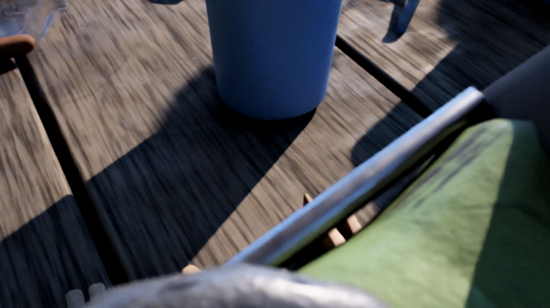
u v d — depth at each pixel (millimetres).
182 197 255
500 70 329
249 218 246
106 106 304
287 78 275
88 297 217
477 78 323
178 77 324
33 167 270
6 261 229
